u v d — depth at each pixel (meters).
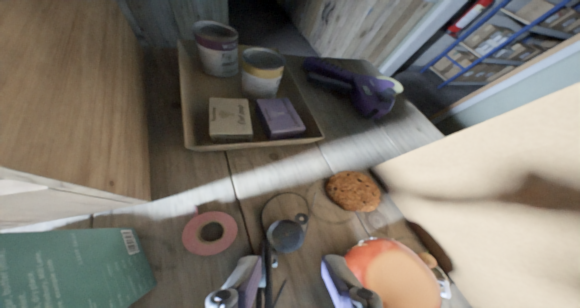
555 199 0.133
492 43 2.037
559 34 1.991
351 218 0.240
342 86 0.366
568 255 0.135
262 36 2.231
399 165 0.239
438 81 2.686
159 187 0.207
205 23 0.280
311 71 0.407
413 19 1.635
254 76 0.264
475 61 2.141
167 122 0.256
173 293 0.162
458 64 2.295
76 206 0.144
